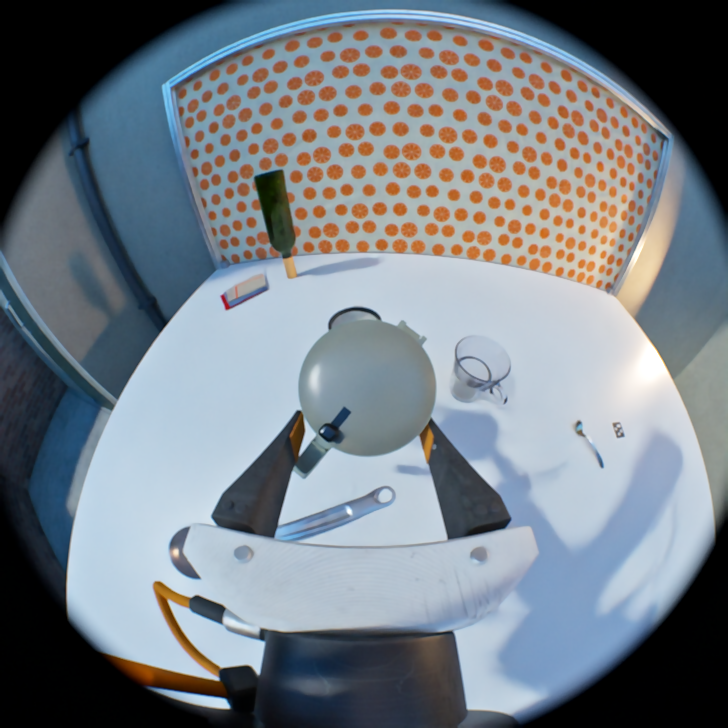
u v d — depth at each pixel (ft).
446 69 0.735
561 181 1.255
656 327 2.290
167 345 1.593
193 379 1.337
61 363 2.401
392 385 0.394
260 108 1.073
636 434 0.845
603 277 1.865
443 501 0.306
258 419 1.146
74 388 4.171
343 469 0.978
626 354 1.292
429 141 1.332
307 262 2.253
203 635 0.390
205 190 1.680
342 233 2.156
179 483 0.891
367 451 0.384
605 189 1.078
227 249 2.306
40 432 2.743
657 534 0.379
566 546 0.604
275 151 1.453
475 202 1.710
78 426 3.498
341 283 1.927
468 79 0.770
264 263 2.358
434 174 1.575
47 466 2.288
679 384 2.904
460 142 1.283
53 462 2.477
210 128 1.129
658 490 0.550
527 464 0.908
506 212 1.707
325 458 1.012
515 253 2.027
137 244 2.369
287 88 0.945
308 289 1.899
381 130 1.303
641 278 1.809
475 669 0.313
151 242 2.394
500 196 1.597
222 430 1.103
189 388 1.289
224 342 1.547
